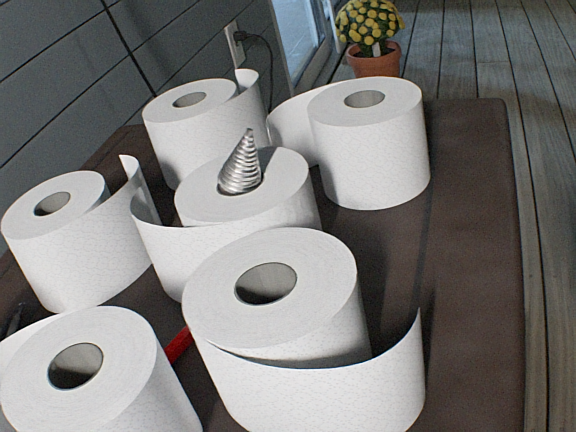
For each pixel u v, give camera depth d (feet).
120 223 1.724
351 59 6.621
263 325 1.104
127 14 3.379
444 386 1.231
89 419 0.988
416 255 1.614
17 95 2.532
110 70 3.241
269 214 1.430
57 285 1.674
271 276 1.273
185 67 4.077
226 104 2.051
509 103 6.100
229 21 4.770
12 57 2.480
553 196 4.607
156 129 2.063
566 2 8.826
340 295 1.124
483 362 1.256
